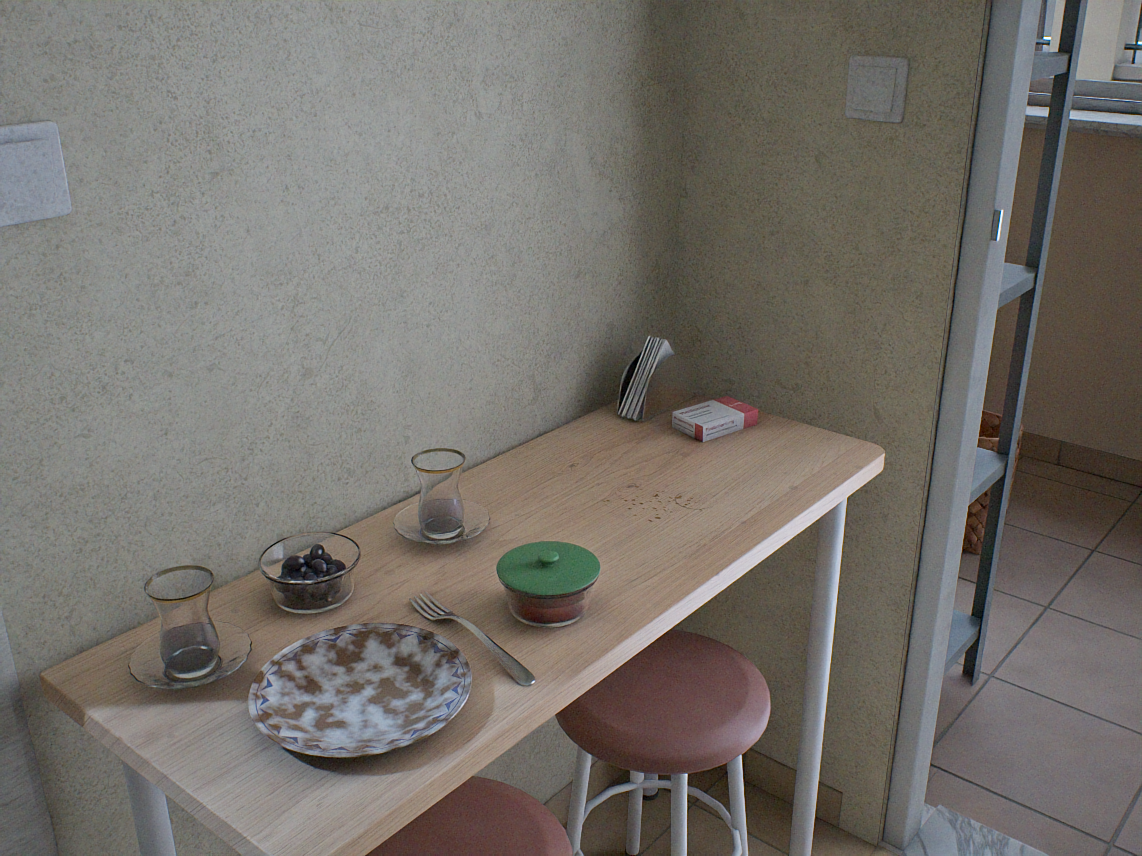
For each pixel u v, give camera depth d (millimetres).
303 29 1154
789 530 1359
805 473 1478
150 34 1031
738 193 1678
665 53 1629
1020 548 2806
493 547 1302
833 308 1634
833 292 1626
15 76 949
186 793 932
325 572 1196
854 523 1722
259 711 997
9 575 1055
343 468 1347
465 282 1429
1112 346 3050
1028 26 1392
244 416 1217
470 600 1198
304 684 1053
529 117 1444
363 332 1318
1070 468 3224
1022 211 3096
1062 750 2107
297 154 1186
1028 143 3031
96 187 1027
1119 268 2979
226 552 1244
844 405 1671
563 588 1124
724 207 1701
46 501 1065
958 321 1532
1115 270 2986
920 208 1504
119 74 1018
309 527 1328
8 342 1000
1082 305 3069
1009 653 2396
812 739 1704
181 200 1096
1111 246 2975
